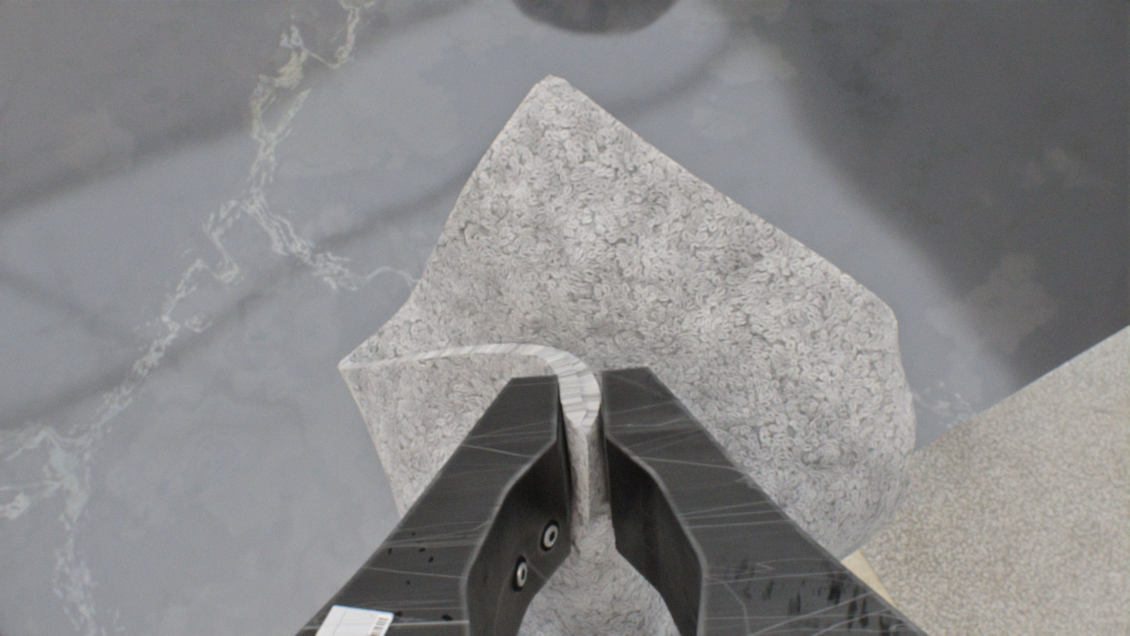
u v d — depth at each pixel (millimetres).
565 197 208
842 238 257
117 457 256
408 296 264
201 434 256
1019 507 997
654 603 184
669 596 137
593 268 209
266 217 277
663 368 224
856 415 216
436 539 124
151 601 242
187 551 246
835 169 264
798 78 275
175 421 258
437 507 130
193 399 260
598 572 167
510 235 214
